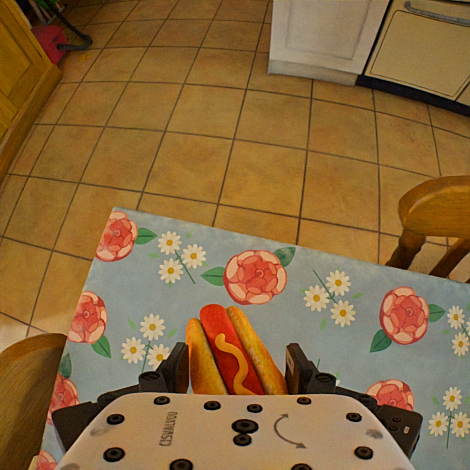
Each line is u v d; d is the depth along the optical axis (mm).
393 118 1247
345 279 257
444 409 206
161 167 1209
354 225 1071
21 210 1186
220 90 1350
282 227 1085
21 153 1309
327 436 65
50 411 226
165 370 128
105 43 1586
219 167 1192
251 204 1125
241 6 1642
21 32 1104
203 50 1476
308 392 107
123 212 294
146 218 290
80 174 1227
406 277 254
